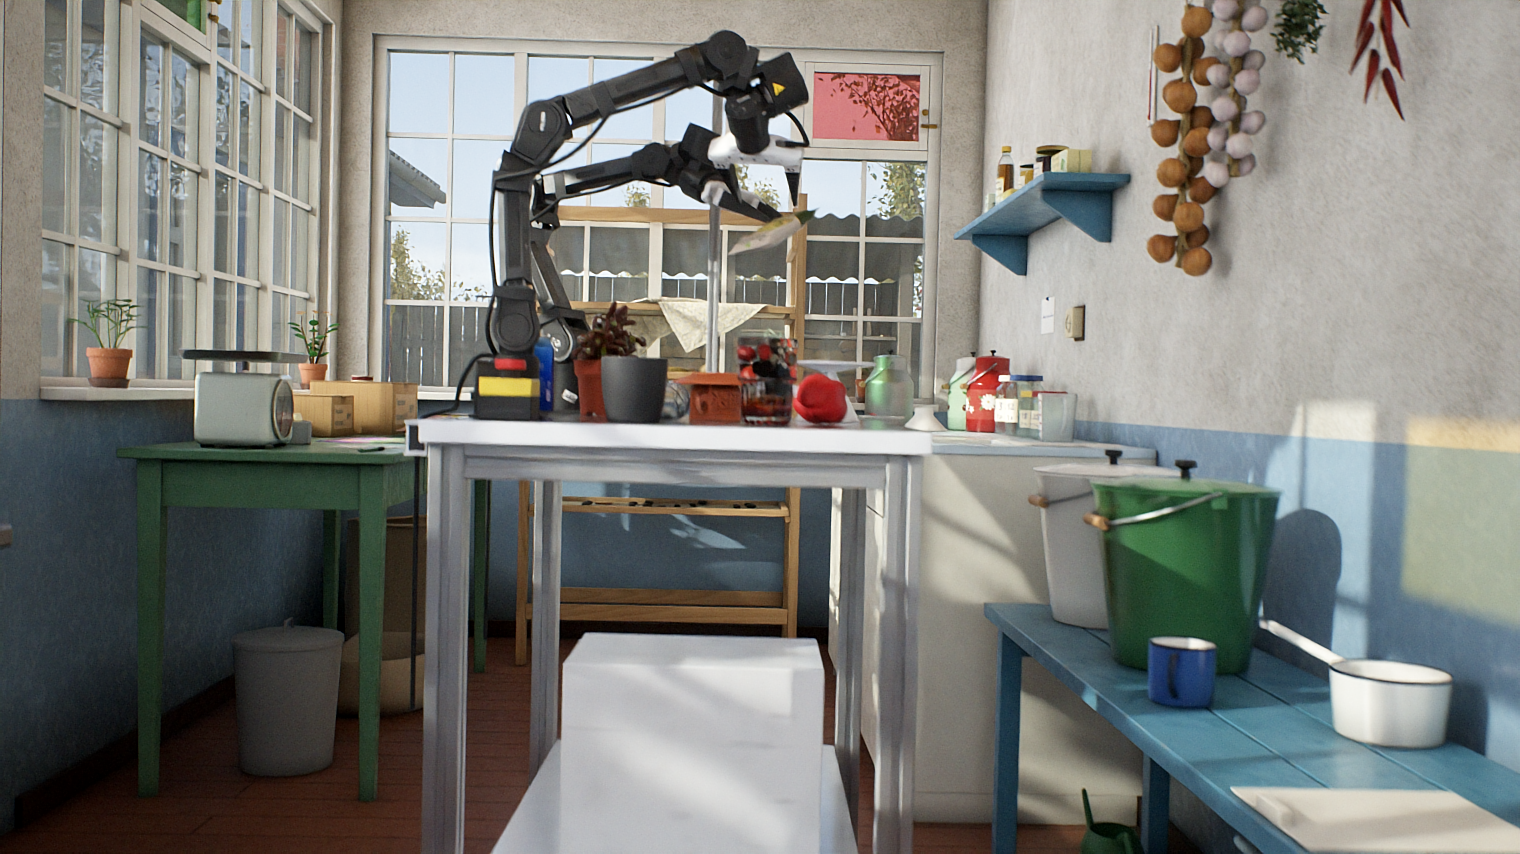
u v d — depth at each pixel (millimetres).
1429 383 1755
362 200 4816
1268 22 2310
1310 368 2112
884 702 1683
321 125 4699
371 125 4831
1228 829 2402
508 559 4860
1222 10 2250
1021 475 2837
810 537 4886
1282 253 2229
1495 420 1603
